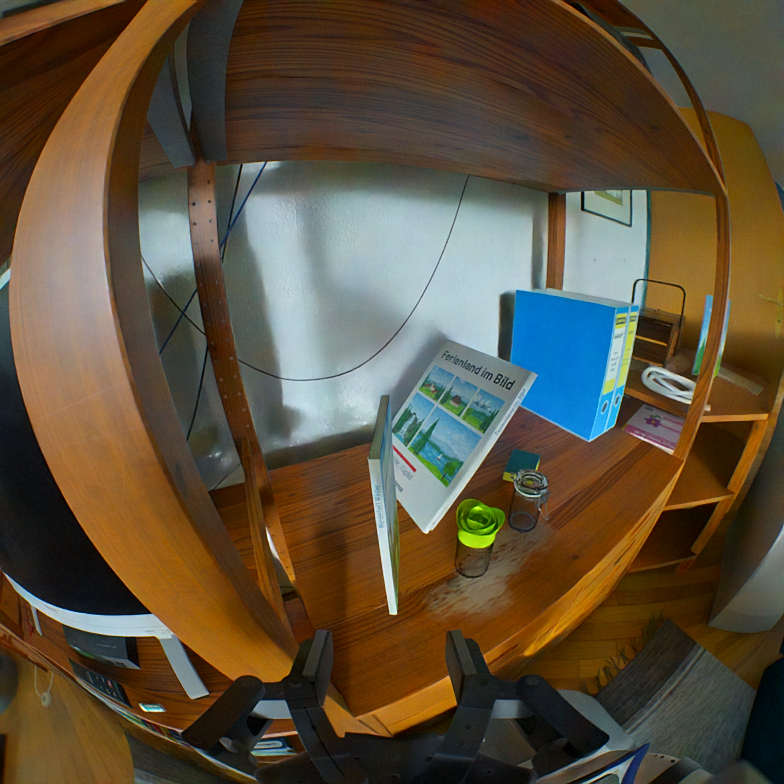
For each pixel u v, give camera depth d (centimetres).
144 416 6.8
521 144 39.4
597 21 17.5
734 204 70.9
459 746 5.1
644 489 49.8
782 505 40.0
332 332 69.5
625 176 45.1
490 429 46.7
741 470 60.0
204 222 39.3
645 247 127.9
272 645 11.9
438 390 59.1
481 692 8.2
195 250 40.2
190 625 9.2
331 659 12.0
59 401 5.2
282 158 42.4
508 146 41.0
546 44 13.2
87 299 5.1
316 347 68.9
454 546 44.1
